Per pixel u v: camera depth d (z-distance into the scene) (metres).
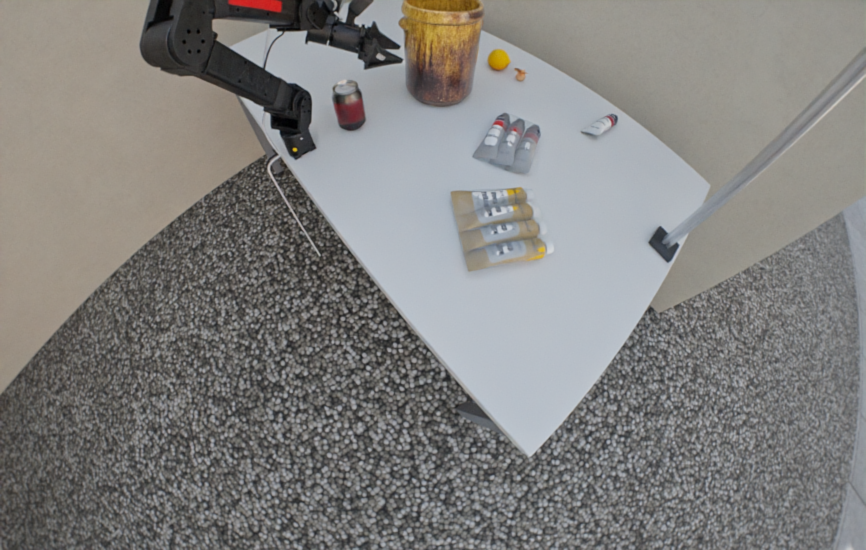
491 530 0.819
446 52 0.505
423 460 0.936
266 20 0.325
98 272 1.108
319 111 0.632
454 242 0.480
